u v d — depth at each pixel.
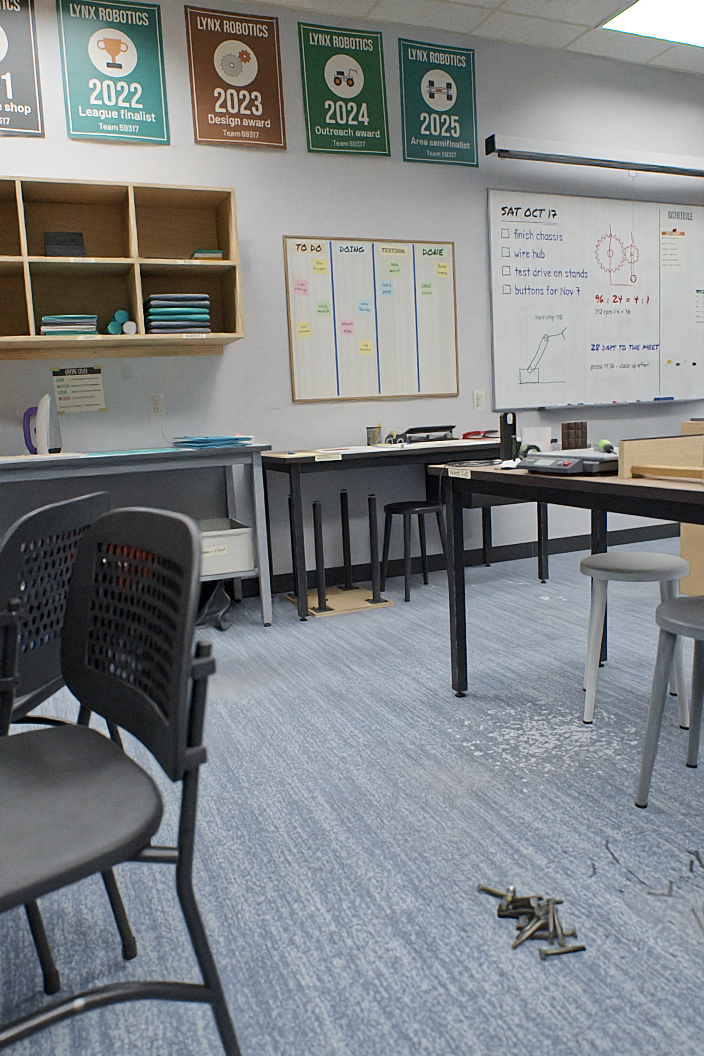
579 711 2.293
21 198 3.086
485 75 4.161
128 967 1.300
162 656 0.984
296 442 3.995
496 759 2.010
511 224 4.314
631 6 3.830
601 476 1.776
